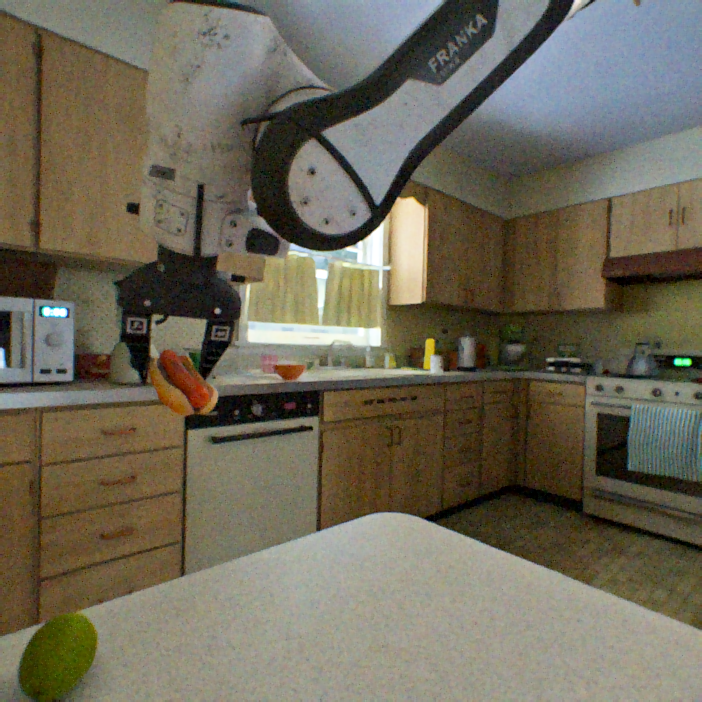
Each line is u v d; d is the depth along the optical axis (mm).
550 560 2240
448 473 2637
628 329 3181
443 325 3568
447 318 3601
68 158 1554
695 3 1708
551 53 2016
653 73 2142
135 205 374
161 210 352
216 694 402
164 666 435
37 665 372
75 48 1559
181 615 517
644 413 2480
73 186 1566
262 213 306
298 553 677
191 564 1603
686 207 2669
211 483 1645
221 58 300
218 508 1667
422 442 2452
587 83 2235
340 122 267
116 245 1663
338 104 267
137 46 1689
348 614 527
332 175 274
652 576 2105
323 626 503
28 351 1408
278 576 609
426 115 281
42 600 1304
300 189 276
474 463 2821
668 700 408
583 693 414
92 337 1909
